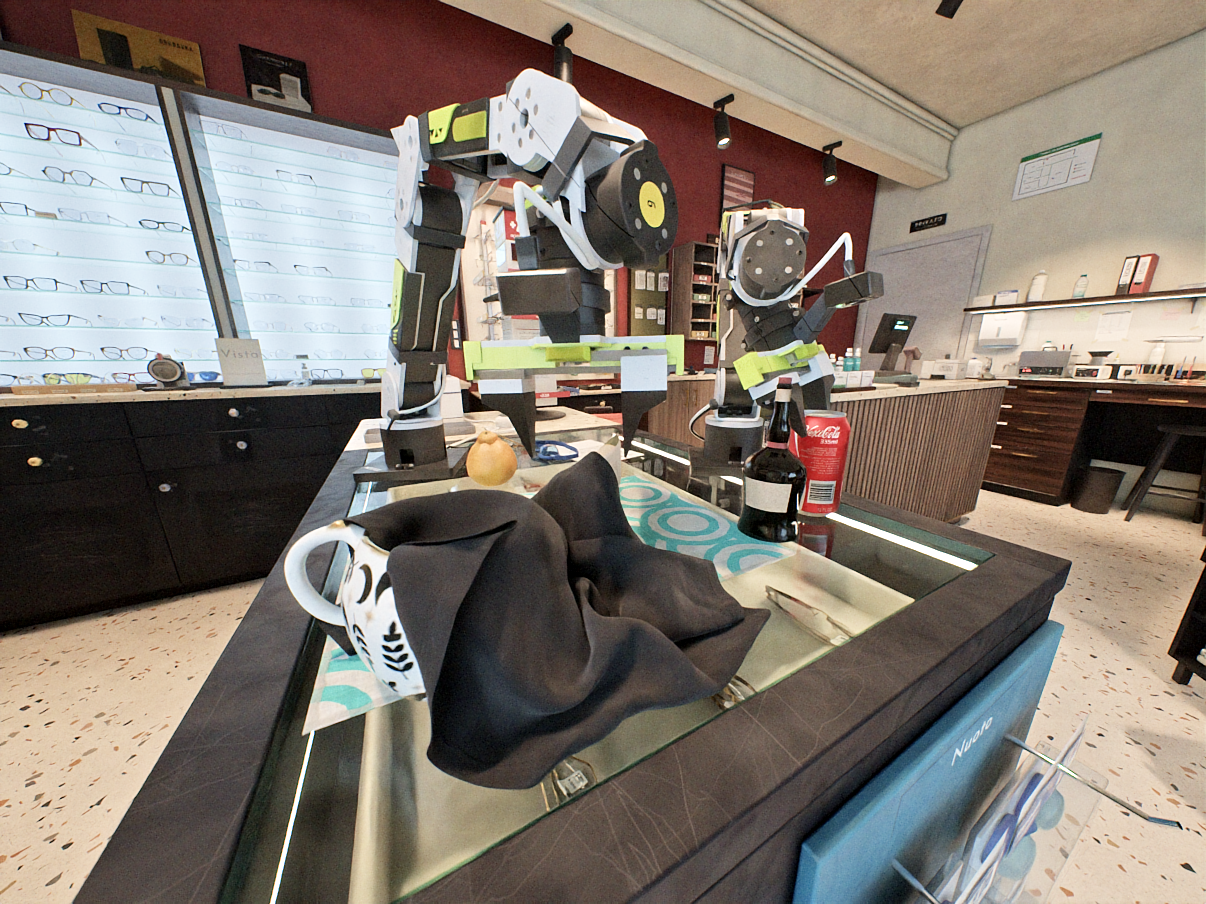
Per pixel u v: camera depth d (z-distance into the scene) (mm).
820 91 2616
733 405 616
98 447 1510
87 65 1436
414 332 522
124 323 1740
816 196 3637
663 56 2062
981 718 270
